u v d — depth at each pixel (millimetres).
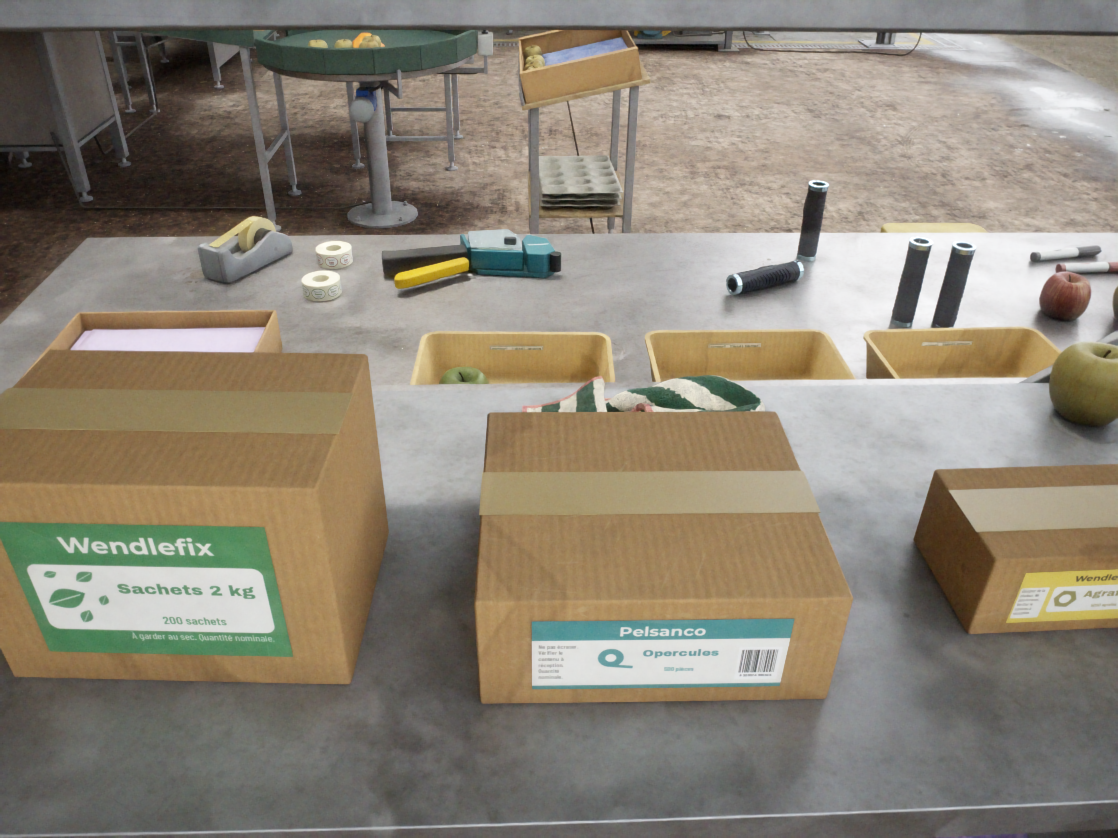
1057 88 6351
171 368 592
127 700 565
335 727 550
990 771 529
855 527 712
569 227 4038
